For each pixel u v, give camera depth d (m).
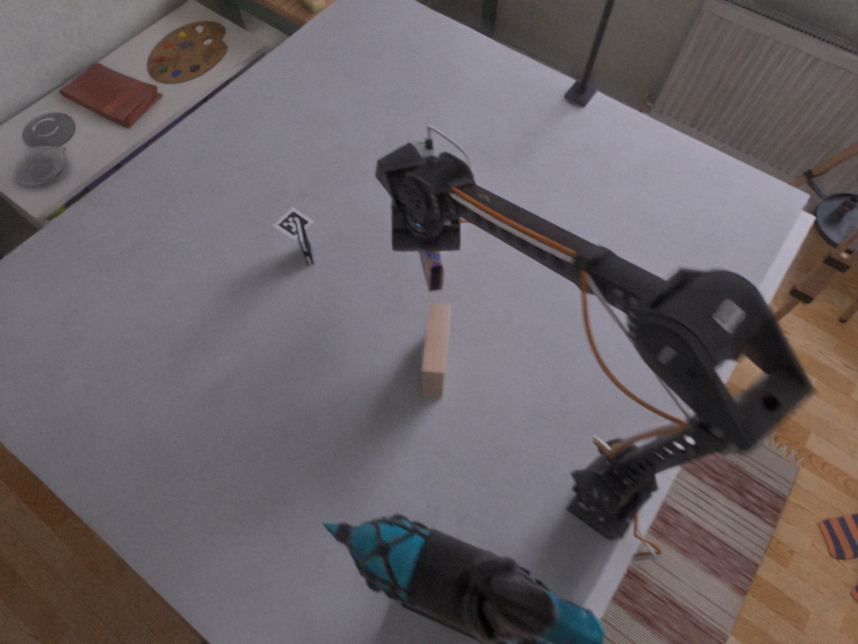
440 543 0.657
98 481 0.923
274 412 0.978
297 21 1.591
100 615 1.570
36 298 1.071
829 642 1.565
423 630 0.834
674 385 0.467
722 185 1.214
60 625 1.559
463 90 1.332
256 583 0.859
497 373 1.015
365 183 1.205
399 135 1.267
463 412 0.982
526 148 1.255
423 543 0.658
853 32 1.711
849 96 1.765
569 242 0.552
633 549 0.890
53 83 1.608
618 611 1.585
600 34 1.172
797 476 1.763
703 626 1.572
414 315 1.066
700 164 1.239
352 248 1.131
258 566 0.869
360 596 0.853
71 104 1.582
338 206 1.177
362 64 1.367
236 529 0.893
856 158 1.892
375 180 1.209
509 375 1.014
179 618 1.569
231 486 0.922
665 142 1.267
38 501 1.702
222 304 1.071
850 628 1.581
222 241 1.134
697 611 1.588
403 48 1.394
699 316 0.428
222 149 1.242
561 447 0.957
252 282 1.093
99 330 1.044
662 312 0.443
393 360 1.024
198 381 1.002
